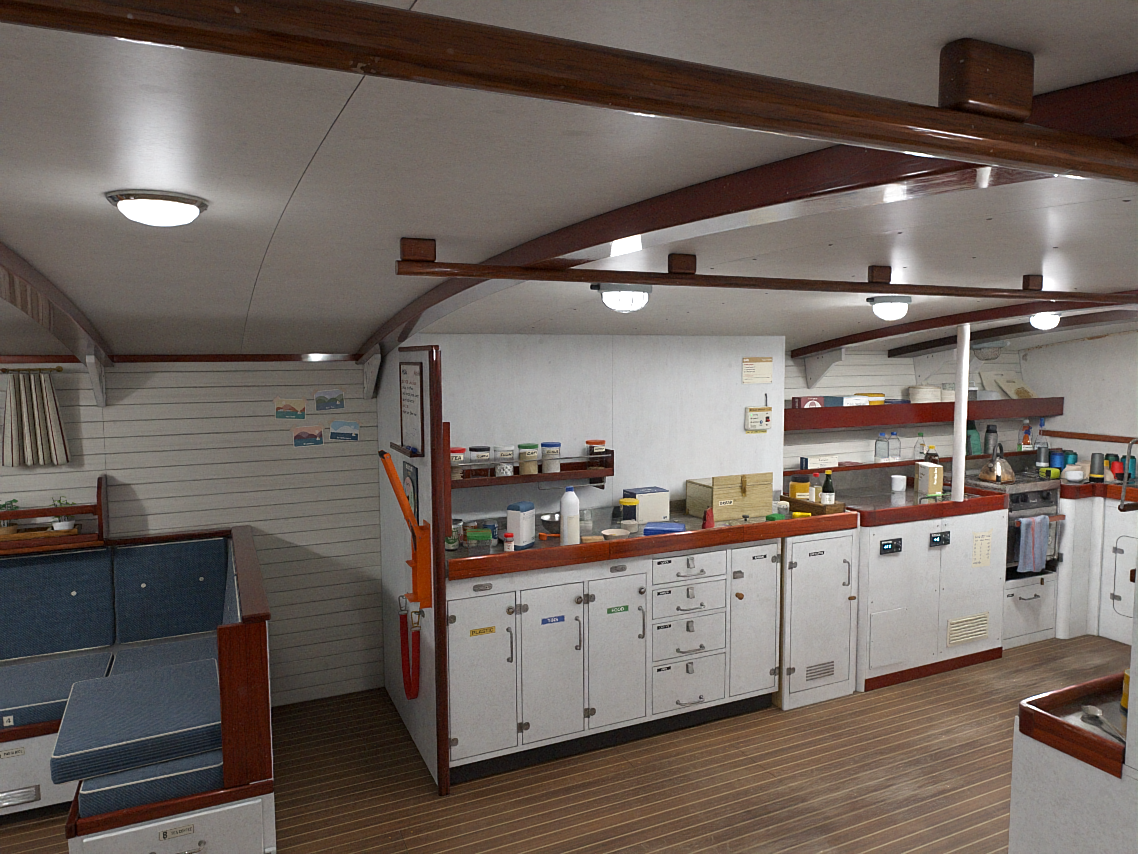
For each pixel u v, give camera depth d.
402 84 0.696
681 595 3.576
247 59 0.635
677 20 0.530
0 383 3.358
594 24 0.541
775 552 3.792
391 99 0.746
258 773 2.534
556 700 3.342
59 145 0.952
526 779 3.252
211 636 3.739
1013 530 4.606
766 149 0.935
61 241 1.683
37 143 0.942
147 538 3.574
